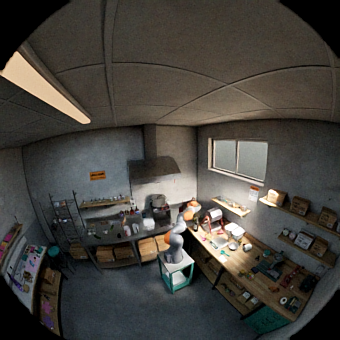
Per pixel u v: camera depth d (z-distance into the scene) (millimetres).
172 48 277
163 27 172
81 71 289
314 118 560
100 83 444
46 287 594
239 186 1734
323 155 572
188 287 1567
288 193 1013
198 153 2645
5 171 594
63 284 1023
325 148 536
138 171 1859
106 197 2008
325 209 496
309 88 246
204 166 2508
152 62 358
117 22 119
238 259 1224
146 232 1895
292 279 594
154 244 2176
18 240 595
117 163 2063
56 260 1439
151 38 217
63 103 403
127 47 241
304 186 817
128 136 2044
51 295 517
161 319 941
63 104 412
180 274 1660
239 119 1459
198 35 204
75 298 872
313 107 396
